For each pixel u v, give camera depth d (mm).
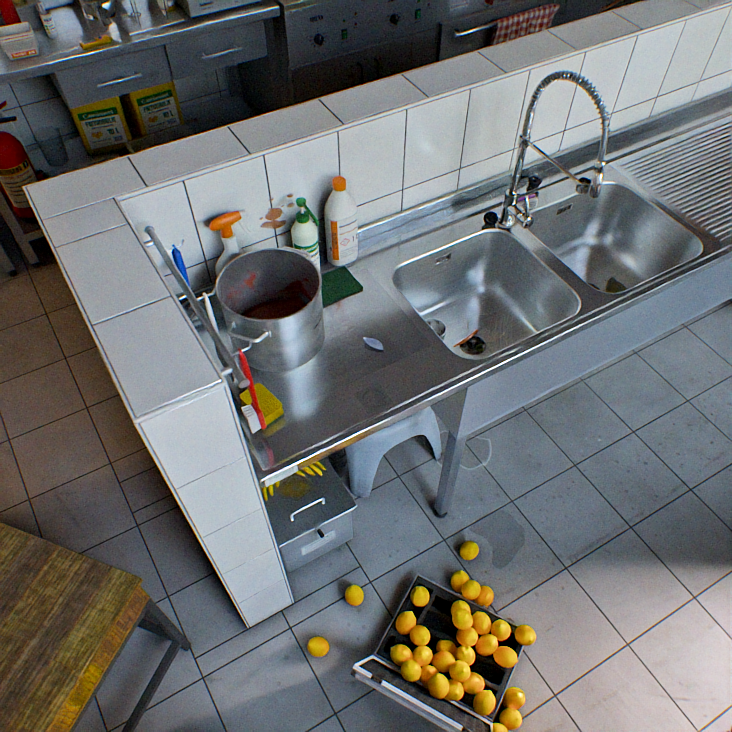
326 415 1550
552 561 2258
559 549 2284
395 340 1690
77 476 2429
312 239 1702
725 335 2879
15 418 2577
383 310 1752
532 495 2406
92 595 1558
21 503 2364
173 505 2365
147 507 2359
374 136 1668
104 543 2276
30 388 2663
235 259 1573
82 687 1499
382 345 1669
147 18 2648
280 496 2053
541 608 2162
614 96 2050
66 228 1360
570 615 2149
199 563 2238
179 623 2121
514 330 2045
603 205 2165
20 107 3164
